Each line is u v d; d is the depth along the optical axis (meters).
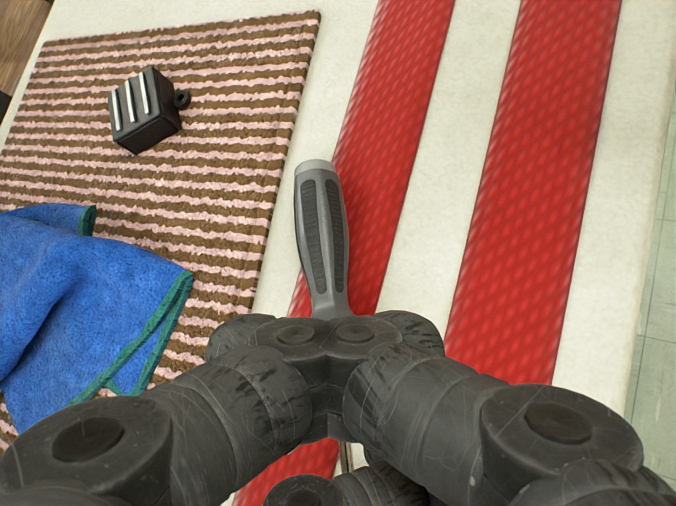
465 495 0.053
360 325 0.078
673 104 0.879
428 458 0.056
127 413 0.054
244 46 0.297
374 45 0.262
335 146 0.255
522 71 0.225
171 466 0.051
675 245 0.817
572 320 0.190
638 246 0.188
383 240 0.229
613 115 0.205
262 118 0.275
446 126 0.234
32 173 0.346
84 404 0.056
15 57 0.637
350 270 0.231
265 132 0.271
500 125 0.222
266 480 0.219
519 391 0.058
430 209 0.225
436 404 0.059
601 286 0.189
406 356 0.067
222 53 0.303
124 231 0.293
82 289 0.270
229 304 0.249
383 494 0.090
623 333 0.182
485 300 0.203
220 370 0.064
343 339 0.073
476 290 0.206
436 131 0.235
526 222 0.205
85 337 0.268
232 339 0.079
